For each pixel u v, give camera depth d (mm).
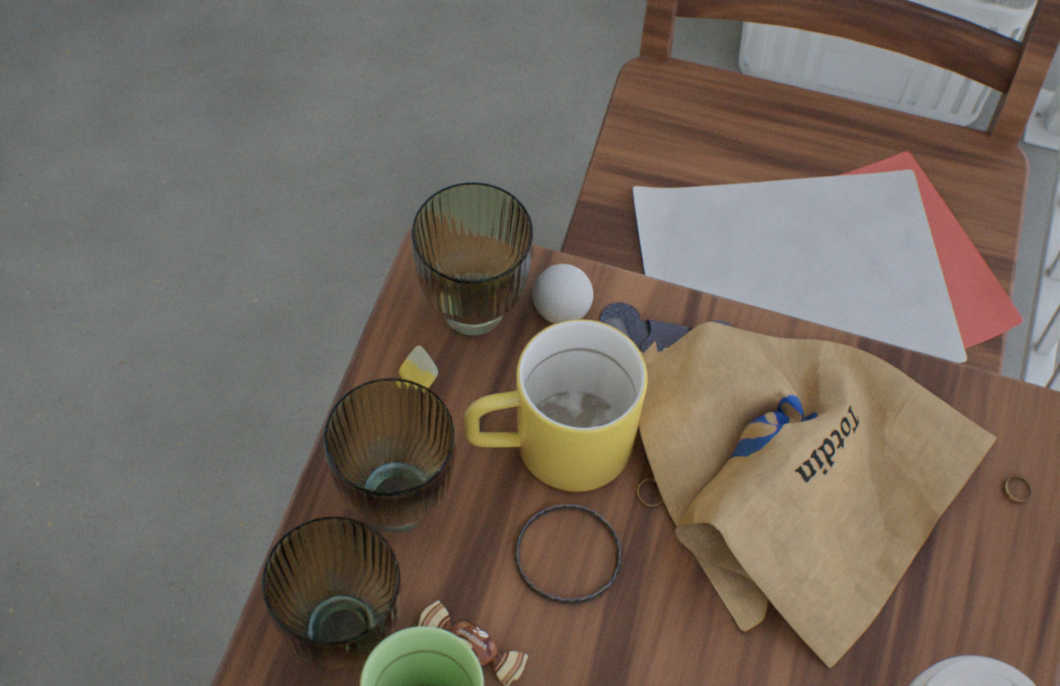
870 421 1105
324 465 1081
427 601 1033
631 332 1126
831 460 1048
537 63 2173
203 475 1845
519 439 1064
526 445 1049
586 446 1007
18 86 2132
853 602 1033
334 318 1958
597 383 1088
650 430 1066
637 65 1605
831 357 1128
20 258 1991
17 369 1910
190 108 2119
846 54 2066
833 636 1020
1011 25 1937
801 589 1019
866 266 1487
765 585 1012
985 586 1047
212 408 1890
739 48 2197
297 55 2170
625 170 1537
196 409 1889
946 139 1568
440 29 2200
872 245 1499
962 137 1570
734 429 1086
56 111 2112
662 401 1073
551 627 1026
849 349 1129
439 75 2158
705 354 1080
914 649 1024
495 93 2145
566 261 1170
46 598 1762
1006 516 1074
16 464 1846
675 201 1519
